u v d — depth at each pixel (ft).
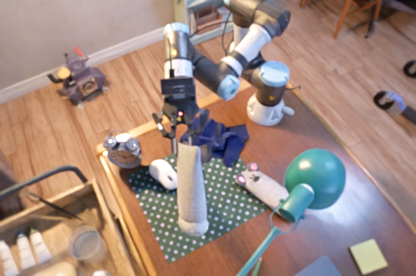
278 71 3.233
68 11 6.214
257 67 3.319
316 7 8.504
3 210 5.724
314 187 1.995
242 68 2.675
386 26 8.105
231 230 3.096
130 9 6.875
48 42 6.505
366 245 2.961
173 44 2.456
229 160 3.442
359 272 2.870
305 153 2.118
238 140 3.520
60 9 6.102
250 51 2.634
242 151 3.539
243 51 2.624
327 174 1.980
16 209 5.733
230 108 3.838
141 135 3.674
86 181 3.120
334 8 8.480
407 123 6.566
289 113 3.595
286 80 3.218
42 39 6.388
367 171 3.389
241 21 2.871
